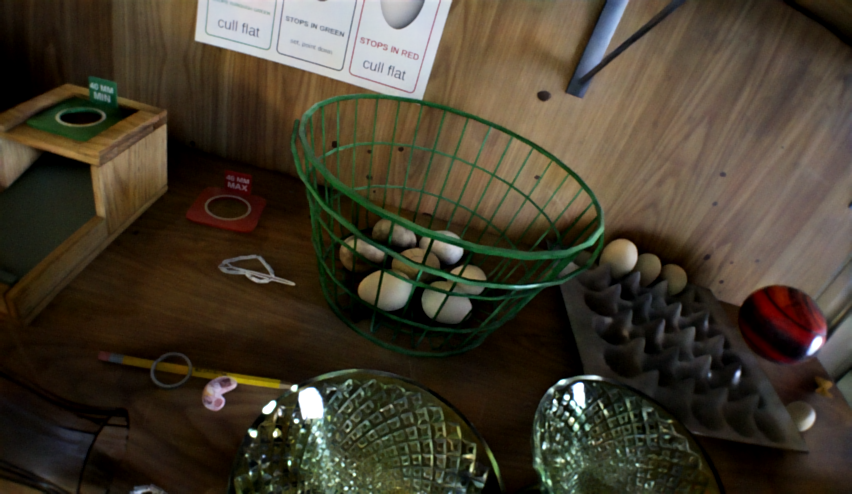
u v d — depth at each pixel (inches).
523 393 16.89
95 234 15.61
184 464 11.27
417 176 24.38
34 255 14.04
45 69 22.07
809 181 22.71
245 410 13.14
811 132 21.18
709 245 25.54
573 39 19.96
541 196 24.55
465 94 21.74
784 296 22.05
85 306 14.20
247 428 12.70
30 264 13.77
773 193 23.33
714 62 19.88
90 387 12.06
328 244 20.97
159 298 15.53
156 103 22.95
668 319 22.57
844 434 19.83
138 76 22.15
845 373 31.22
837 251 25.06
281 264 18.91
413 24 20.03
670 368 19.12
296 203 23.00
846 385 30.40
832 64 19.12
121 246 16.95
